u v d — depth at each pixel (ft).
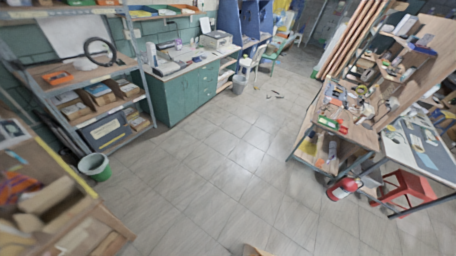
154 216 4.727
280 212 5.386
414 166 4.470
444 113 9.675
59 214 2.301
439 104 4.547
